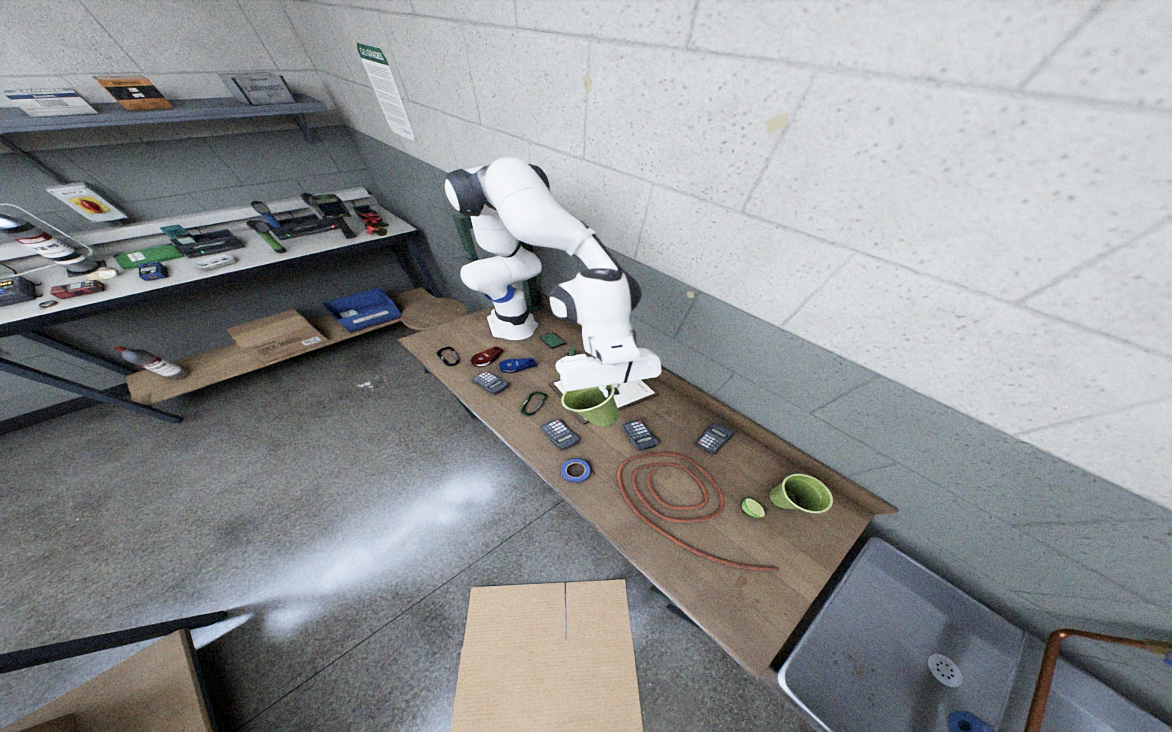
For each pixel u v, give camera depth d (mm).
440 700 1164
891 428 691
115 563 1385
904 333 557
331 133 1598
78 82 1127
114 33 1100
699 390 1044
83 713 980
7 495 1541
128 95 1106
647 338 1072
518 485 1696
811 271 592
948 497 709
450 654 1247
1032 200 378
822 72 424
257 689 1160
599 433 994
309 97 1403
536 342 1247
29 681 1145
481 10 692
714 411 1053
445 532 1530
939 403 595
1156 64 286
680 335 951
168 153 1355
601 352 538
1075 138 334
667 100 566
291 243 1599
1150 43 282
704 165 596
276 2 1235
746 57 463
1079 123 328
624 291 511
